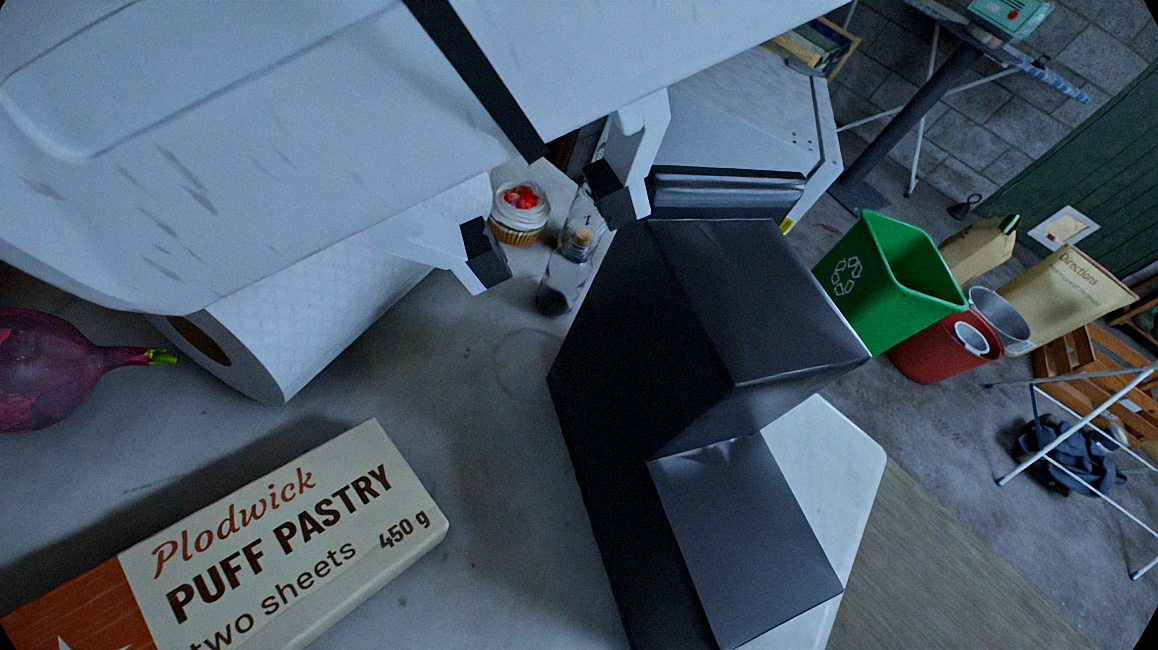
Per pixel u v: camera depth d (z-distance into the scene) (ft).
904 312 4.763
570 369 1.142
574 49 0.309
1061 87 7.807
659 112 0.395
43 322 0.837
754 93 3.111
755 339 0.671
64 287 0.314
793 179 0.852
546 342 1.404
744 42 0.345
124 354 0.907
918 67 9.877
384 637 0.881
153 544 0.749
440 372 1.243
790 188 0.848
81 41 0.235
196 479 0.940
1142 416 7.240
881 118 10.744
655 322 0.772
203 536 0.775
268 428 1.036
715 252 0.767
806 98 3.376
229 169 0.297
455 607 0.943
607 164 0.479
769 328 0.693
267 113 0.280
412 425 1.137
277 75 0.267
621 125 0.393
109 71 0.248
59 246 0.293
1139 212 8.887
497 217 1.500
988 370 6.955
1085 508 5.790
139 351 0.919
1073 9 8.088
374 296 1.036
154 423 0.975
